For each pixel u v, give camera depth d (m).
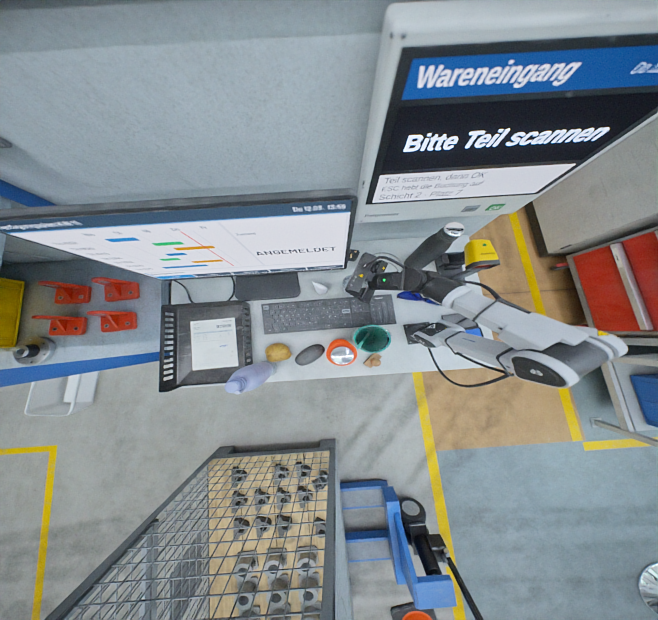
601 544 1.303
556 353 0.235
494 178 0.382
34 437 1.419
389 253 0.702
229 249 0.400
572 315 1.549
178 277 0.552
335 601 0.560
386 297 0.656
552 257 1.627
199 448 1.404
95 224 0.290
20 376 0.361
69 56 0.218
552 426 1.420
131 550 0.775
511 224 1.676
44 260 0.704
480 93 0.239
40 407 1.452
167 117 0.283
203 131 0.305
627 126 0.293
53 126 0.285
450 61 0.208
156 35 0.207
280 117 0.293
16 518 1.338
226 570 1.172
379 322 0.644
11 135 0.293
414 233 0.686
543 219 1.529
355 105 0.284
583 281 1.375
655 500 1.343
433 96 0.239
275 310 0.647
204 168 0.371
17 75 0.230
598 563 1.286
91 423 1.433
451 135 0.289
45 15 0.190
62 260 0.706
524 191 0.427
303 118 0.296
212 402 1.454
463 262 0.652
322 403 1.450
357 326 0.647
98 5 0.187
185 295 0.683
